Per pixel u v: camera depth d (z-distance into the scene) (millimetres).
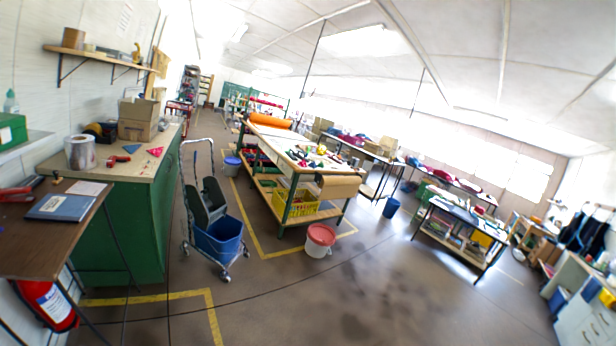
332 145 5766
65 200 304
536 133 2573
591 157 1554
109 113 928
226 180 2592
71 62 422
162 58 1964
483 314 1079
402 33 2018
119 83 995
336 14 2090
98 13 488
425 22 1613
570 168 2280
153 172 709
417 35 1947
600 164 1252
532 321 856
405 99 5711
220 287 1013
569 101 1146
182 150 2995
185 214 1566
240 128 3591
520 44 1062
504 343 718
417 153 6633
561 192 2397
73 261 438
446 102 4031
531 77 1349
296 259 1564
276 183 2519
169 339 542
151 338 495
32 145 192
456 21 1339
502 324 918
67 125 484
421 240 2467
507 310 1080
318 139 5238
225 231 1357
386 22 1952
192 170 2467
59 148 439
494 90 2203
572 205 1802
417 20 1645
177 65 3293
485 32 1238
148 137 961
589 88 760
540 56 995
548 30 706
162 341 513
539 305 1049
